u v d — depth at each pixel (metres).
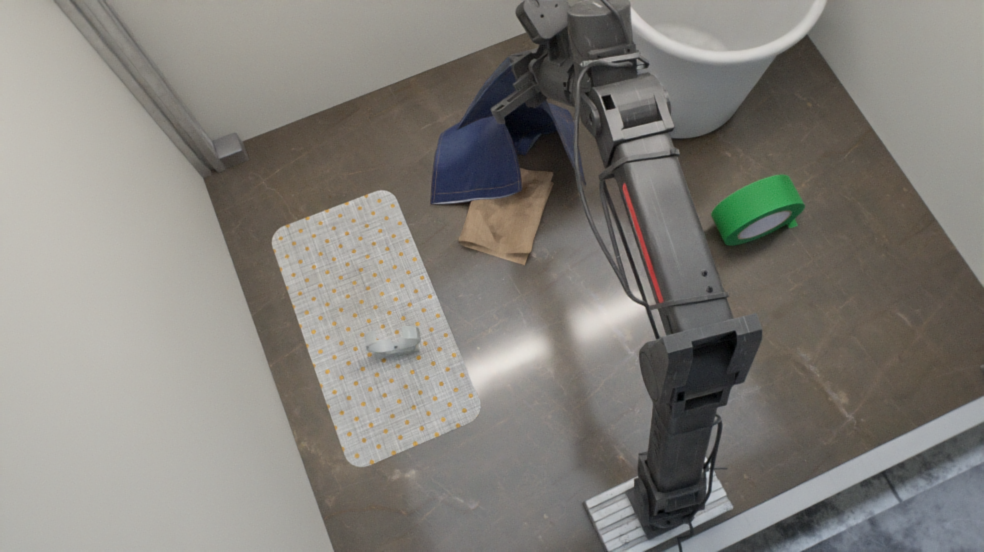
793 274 1.154
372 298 1.152
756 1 1.163
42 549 0.392
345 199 1.209
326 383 1.110
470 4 1.179
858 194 1.196
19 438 0.414
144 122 0.994
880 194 1.195
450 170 1.219
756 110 1.249
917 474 1.883
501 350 1.123
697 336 0.637
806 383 1.099
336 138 1.245
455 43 1.251
